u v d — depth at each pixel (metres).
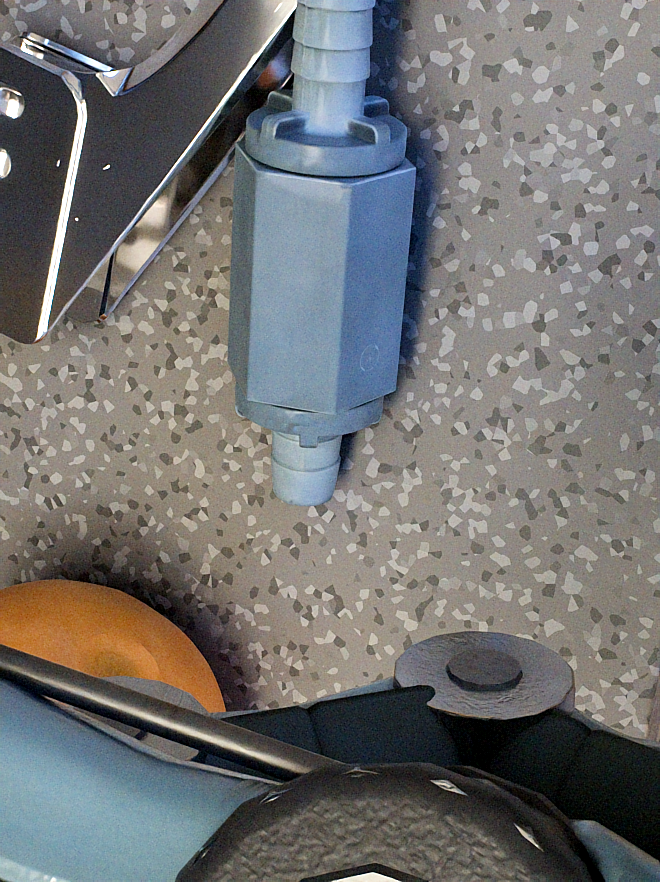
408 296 0.314
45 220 0.306
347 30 0.270
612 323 0.301
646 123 0.290
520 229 0.303
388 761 0.126
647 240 0.295
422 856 0.073
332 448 0.310
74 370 0.344
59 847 0.081
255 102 0.312
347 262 0.279
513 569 0.320
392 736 0.127
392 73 0.304
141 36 0.320
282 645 0.342
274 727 0.126
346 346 0.288
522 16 0.293
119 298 0.334
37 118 0.302
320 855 0.074
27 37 0.323
